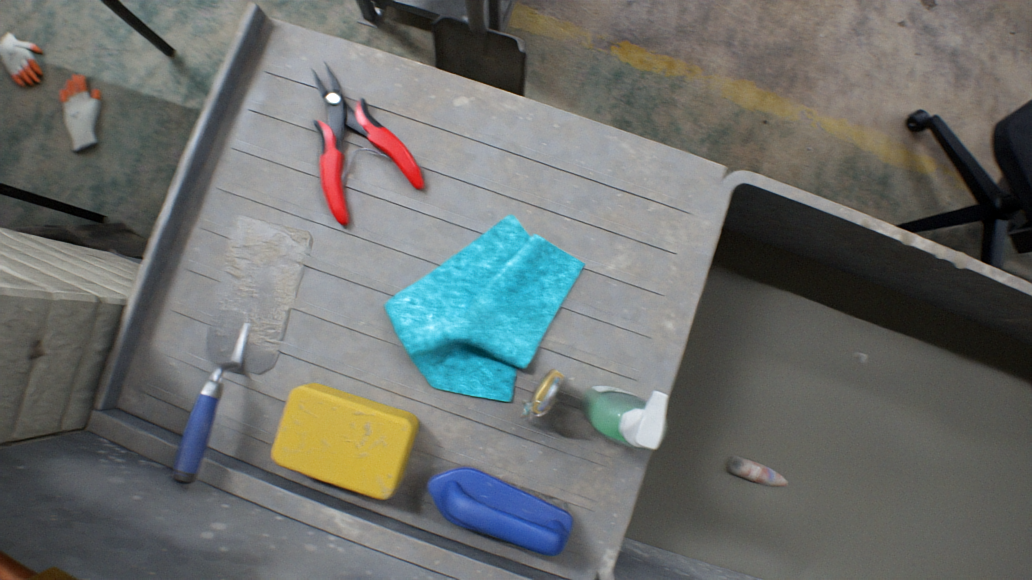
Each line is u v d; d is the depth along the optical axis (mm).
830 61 1591
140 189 1532
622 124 1564
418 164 666
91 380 622
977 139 1576
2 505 394
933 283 764
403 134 670
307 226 659
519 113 674
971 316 840
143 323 644
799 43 1594
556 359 647
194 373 641
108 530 434
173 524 490
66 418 596
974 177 1426
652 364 648
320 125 655
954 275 704
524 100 676
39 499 429
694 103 1572
